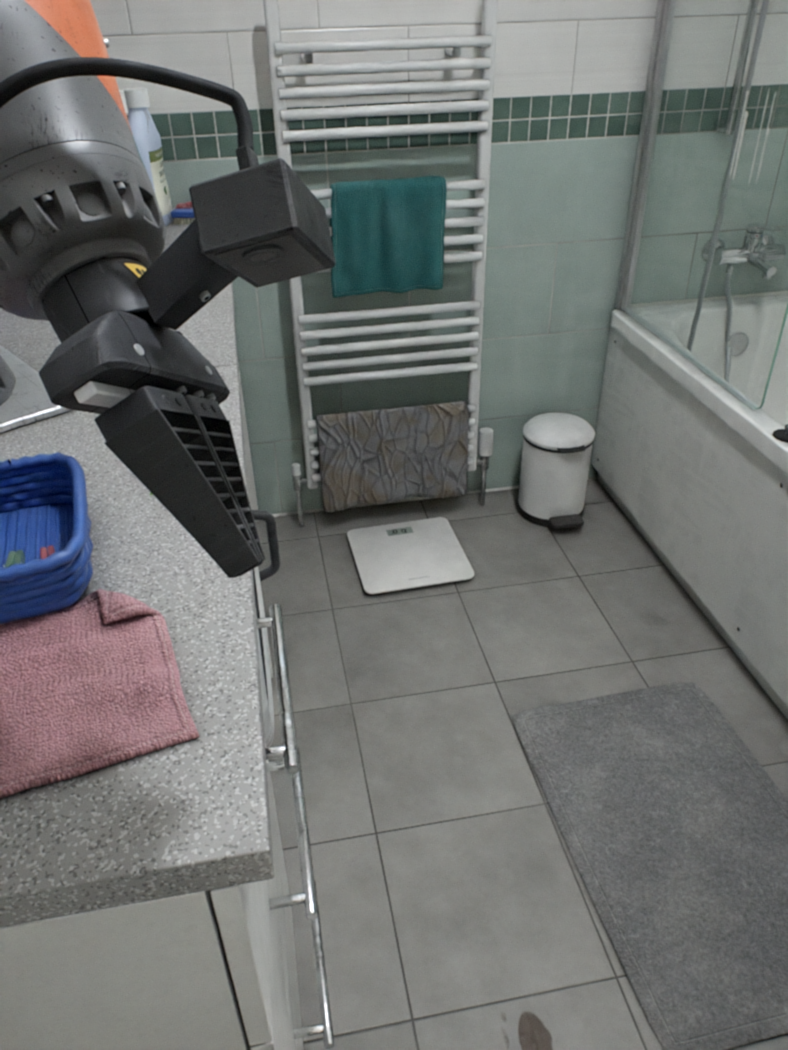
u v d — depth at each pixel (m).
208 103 1.786
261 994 0.560
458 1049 1.189
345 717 1.737
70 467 0.747
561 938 1.324
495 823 1.509
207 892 0.490
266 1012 0.576
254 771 0.515
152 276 0.383
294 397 2.214
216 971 0.529
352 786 1.587
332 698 1.785
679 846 1.452
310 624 1.995
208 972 0.528
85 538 0.646
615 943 1.308
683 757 1.618
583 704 1.744
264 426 2.246
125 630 0.626
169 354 0.392
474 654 1.892
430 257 1.950
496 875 1.421
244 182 0.349
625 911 1.353
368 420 2.171
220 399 0.454
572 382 2.346
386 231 1.895
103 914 0.473
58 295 0.378
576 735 1.672
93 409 0.369
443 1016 1.228
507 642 1.924
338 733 1.701
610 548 2.235
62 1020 0.528
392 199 1.861
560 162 1.994
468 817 1.521
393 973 1.283
